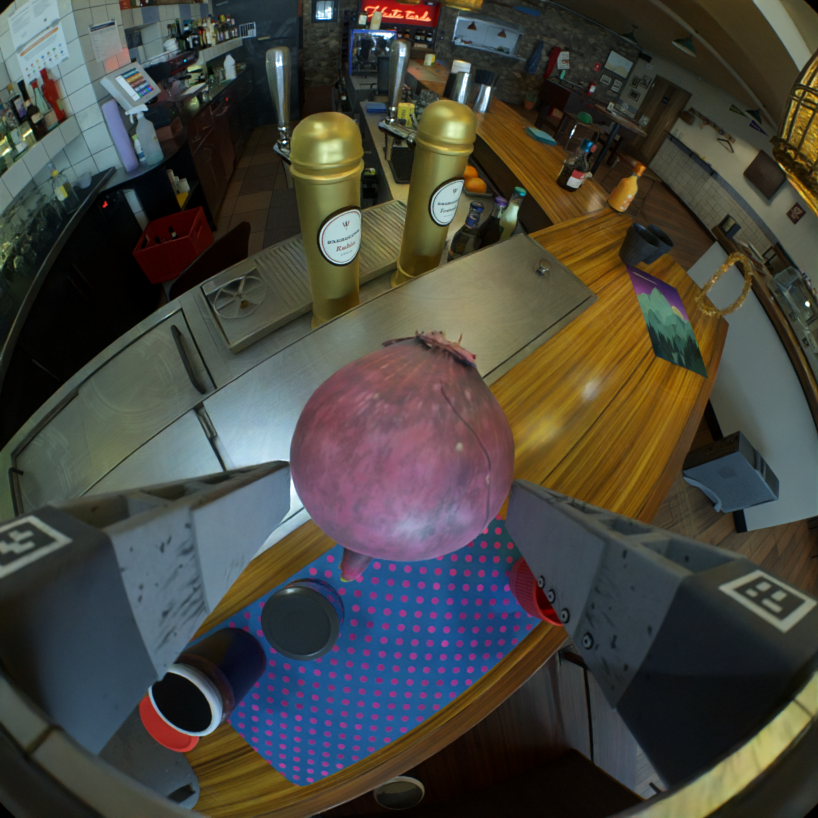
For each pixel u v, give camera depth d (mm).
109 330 1063
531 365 477
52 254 609
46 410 434
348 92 1647
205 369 536
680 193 3745
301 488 81
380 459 70
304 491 80
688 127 2856
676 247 2837
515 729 956
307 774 213
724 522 1485
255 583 313
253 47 1734
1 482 338
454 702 282
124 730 151
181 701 142
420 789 639
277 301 575
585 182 837
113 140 729
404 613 322
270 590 313
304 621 237
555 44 2992
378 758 238
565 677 1077
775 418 1191
